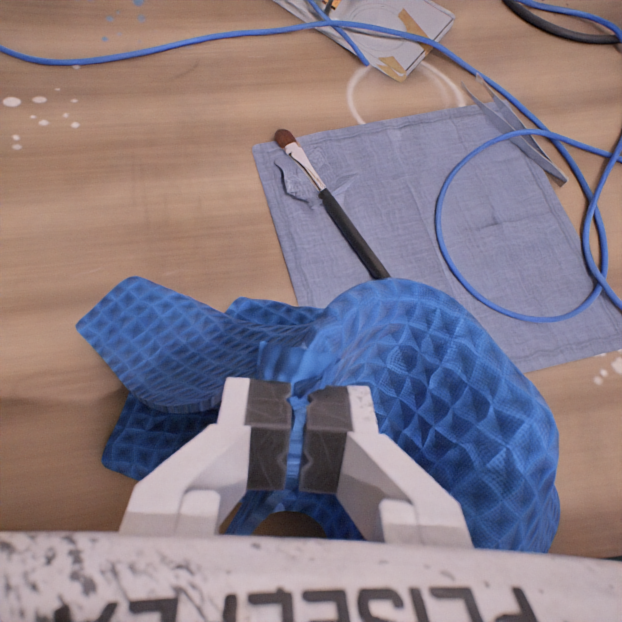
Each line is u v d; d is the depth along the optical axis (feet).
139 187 1.031
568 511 0.877
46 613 0.203
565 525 0.869
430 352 0.535
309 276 0.988
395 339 0.546
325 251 1.012
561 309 1.012
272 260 0.999
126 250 0.978
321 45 1.216
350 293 0.488
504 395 0.487
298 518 0.832
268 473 0.361
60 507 0.808
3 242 0.961
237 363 0.711
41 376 0.878
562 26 1.304
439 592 0.222
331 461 0.357
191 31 1.192
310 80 1.175
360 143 1.119
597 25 1.312
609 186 1.139
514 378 0.499
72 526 0.800
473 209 1.083
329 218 1.038
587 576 0.241
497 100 1.168
